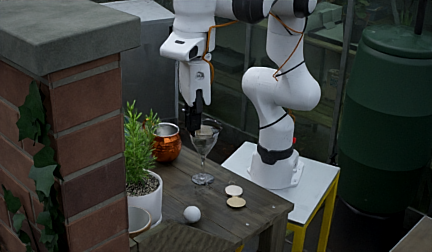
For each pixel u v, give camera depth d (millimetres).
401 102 2092
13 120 854
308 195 1816
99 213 875
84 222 857
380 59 2083
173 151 1622
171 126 1669
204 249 1243
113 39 753
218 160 3345
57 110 747
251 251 2231
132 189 1326
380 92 2115
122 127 846
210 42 1145
